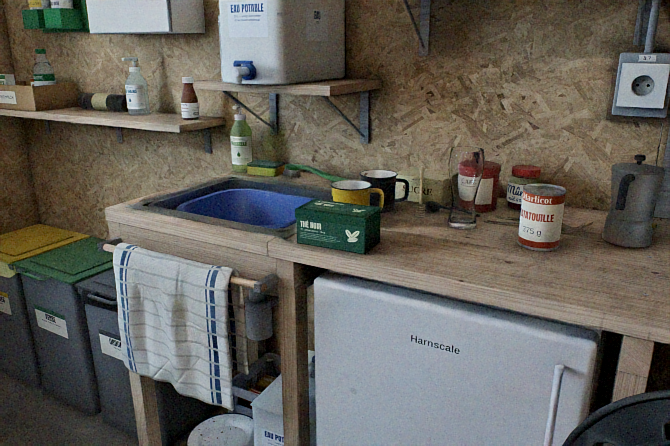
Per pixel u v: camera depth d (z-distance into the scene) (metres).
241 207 1.492
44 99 1.927
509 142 1.329
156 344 1.227
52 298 1.834
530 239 1.015
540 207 0.990
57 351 1.911
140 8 1.595
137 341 1.250
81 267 1.841
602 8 1.159
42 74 1.938
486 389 0.934
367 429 1.090
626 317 0.771
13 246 2.032
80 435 1.821
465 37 1.314
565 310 0.811
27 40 2.124
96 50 1.949
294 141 1.636
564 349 0.849
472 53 1.316
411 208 1.275
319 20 1.325
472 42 1.309
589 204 1.276
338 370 1.086
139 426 1.468
